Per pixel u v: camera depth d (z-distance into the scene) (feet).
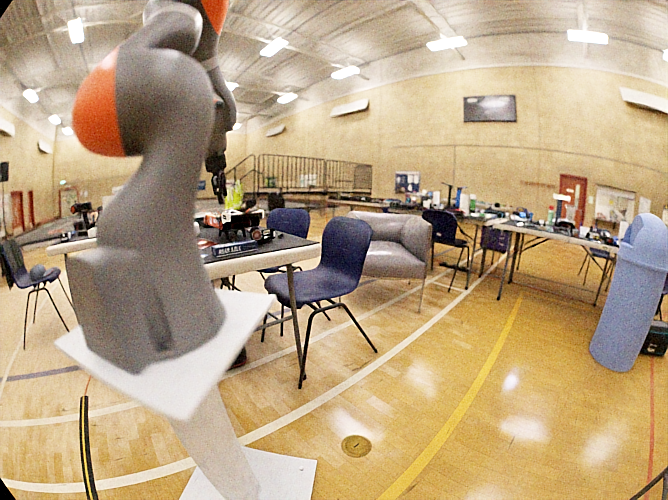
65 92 18.490
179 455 2.018
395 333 5.500
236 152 66.361
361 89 35.547
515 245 8.026
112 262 0.695
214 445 1.240
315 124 44.684
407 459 2.404
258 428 2.810
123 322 0.716
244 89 43.330
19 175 14.533
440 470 2.165
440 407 3.275
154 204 0.842
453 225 7.710
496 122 23.006
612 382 2.612
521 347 4.562
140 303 0.808
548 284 8.234
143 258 0.828
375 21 21.912
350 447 2.631
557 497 1.156
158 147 0.823
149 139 0.802
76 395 2.061
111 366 0.703
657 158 9.713
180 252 0.985
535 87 18.516
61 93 17.903
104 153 0.755
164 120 0.790
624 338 2.796
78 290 0.632
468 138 25.901
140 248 0.817
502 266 10.688
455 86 25.326
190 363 0.877
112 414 2.152
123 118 0.671
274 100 52.357
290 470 2.183
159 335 0.895
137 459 1.664
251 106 51.469
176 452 2.046
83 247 2.871
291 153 51.465
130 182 0.806
